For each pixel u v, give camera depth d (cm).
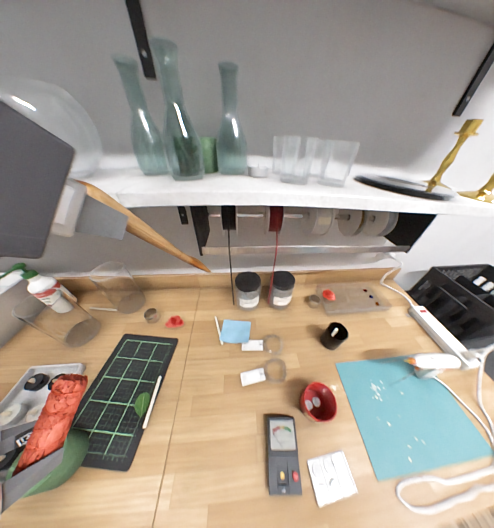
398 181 30.0
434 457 28.2
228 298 59.2
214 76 26.9
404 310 57.5
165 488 24.8
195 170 28.2
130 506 23.1
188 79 26.8
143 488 24.6
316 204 22.6
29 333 43.7
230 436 30.7
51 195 6.3
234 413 33.7
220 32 23.5
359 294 63.3
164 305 55.1
